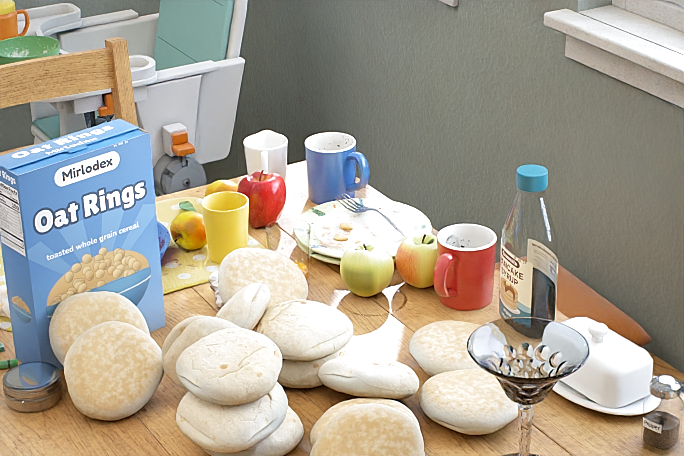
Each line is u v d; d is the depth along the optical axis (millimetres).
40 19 3199
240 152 3875
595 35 2389
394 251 2151
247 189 2258
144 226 1943
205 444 1670
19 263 1855
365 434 1642
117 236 1918
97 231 1893
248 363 1684
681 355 2469
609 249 2574
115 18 3240
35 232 1828
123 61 2669
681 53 2293
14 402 1829
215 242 2162
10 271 1882
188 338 1780
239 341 1717
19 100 2623
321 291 2104
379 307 2057
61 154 1846
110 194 1889
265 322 1865
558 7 2538
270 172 2390
